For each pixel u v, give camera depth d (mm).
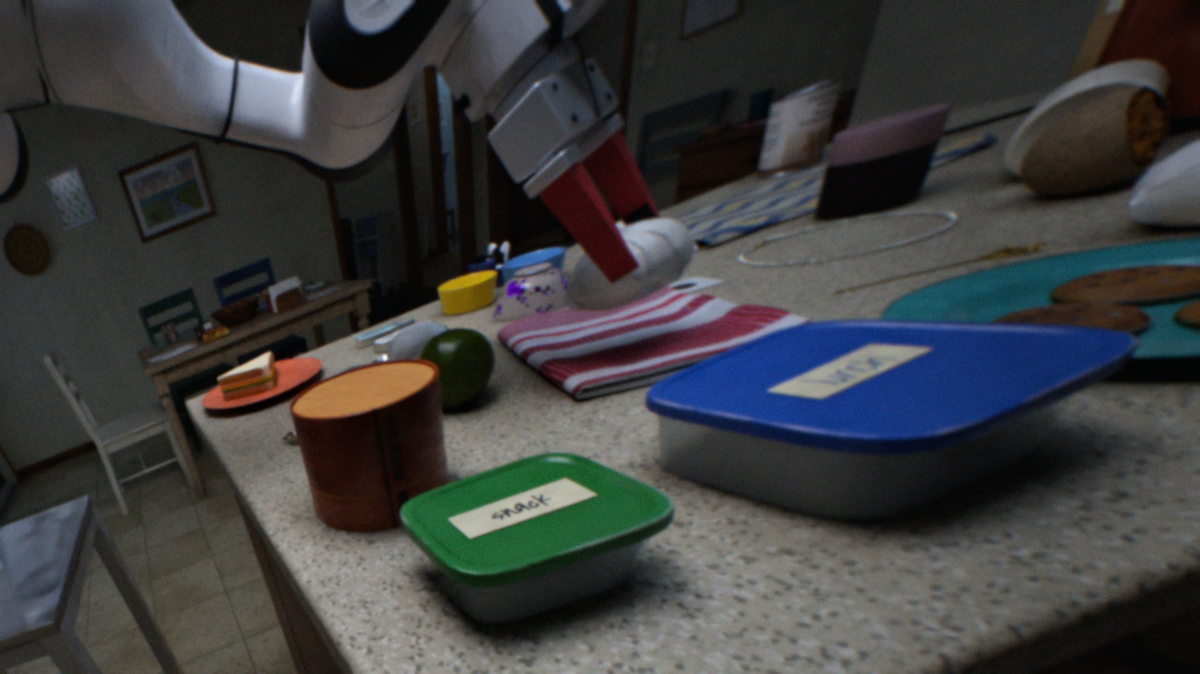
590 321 553
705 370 312
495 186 3946
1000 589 199
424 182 6648
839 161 569
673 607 240
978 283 359
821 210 599
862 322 296
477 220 4151
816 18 2054
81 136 3394
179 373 2448
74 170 3465
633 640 233
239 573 2031
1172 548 191
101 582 2351
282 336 2460
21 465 4372
